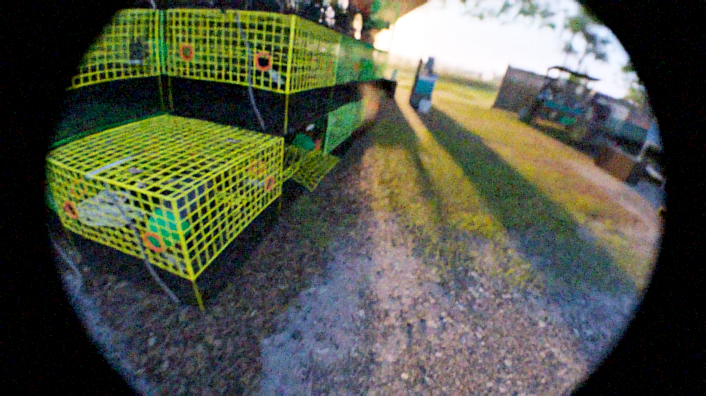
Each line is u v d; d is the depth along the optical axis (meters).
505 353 0.893
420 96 5.812
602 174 3.709
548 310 1.109
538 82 8.344
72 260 0.898
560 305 1.145
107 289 0.841
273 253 1.183
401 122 4.249
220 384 0.665
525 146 4.338
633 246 1.781
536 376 0.811
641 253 1.700
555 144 5.218
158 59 1.076
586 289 1.268
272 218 1.281
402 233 1.486
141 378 0.614
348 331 0.901
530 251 1.494
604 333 0.997
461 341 0.922
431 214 1.732
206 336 0.784
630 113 7.866
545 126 7.998
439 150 3.066
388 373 0.784
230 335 0.809
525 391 0.758
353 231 1.428
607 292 1.261
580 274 1.367
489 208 1.954
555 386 0.771
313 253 1.226
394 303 1.043
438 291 1.136
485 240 1.556
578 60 19.322
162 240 0.697
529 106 7.904
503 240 1.562
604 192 2.885
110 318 0.748
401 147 2.991
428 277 1.205
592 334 0.993
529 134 5.675
